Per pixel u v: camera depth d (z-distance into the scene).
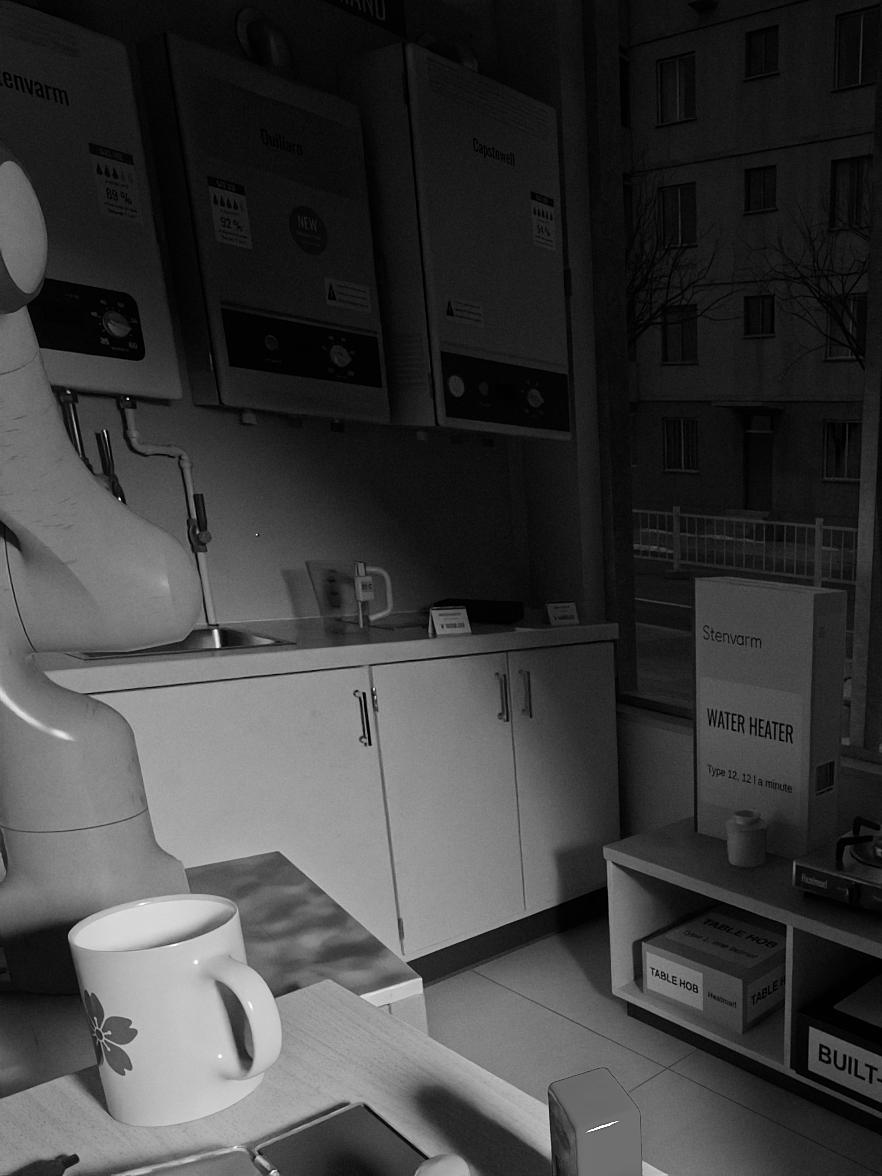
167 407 2.041
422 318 2.213
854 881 1.916
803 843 2.191
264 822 1.979
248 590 2.246
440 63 2.090
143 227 1.839
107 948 0.670
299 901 1.097
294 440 2.264
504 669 2.396
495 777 2.439
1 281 0.587
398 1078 0.725
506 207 2.288
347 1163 0.617
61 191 1.729
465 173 2.188
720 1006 2.191
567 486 2.736
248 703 1.907
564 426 2.548
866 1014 2.002
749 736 2.195
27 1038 0.808
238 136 1.929
